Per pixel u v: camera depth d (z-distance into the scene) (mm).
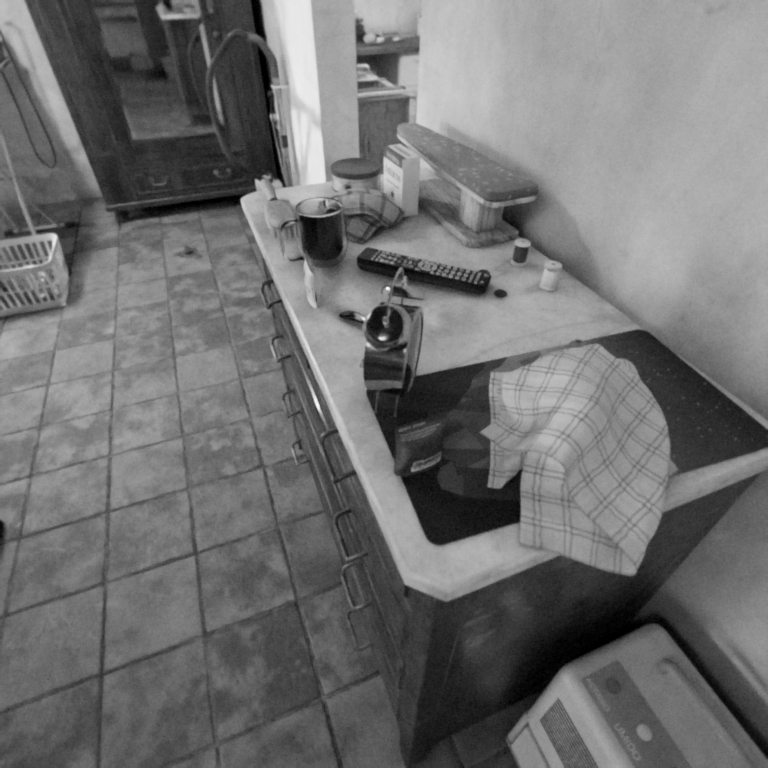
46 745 1075
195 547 1436
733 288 609
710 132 588
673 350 715
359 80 2756
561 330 724
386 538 484
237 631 1256
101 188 2947
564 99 794
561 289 811
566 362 560
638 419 543
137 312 2361
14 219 3173
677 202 650
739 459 540
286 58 2467
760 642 701
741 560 697
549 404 522
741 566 699
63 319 2317
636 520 480
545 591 592
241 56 2783
